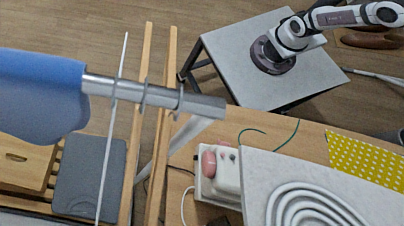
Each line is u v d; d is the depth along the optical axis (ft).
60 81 1.170
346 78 4.397
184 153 3.360
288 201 1.754
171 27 1.912
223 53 4.526
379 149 3.494
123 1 7.270
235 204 2.940
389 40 6.829
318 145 3.465
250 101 4.176
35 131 1.684
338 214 1.767
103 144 5.212
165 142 1.376
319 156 3.412
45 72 1.177
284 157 1.872
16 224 3.613
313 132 3.528
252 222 1.712
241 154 1.873
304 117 6.020
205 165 2.617
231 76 4.348
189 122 1.428
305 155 3.406
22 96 1.273
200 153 3.145
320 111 6.093
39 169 4.708
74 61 1.231
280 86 4.298
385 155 3.472
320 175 1.841
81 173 4.979
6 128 1.877
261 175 1.819
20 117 1.571
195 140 3.431
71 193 4.841
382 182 3.354
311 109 6.104
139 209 5.164
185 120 3.537
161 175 1.351
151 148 5.635
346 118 6.058
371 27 6.891
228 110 3.611
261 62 4.313
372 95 6.314
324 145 3.469
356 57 6.711
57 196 4.831
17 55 1.218
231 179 2.512
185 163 3.311
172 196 3.156
